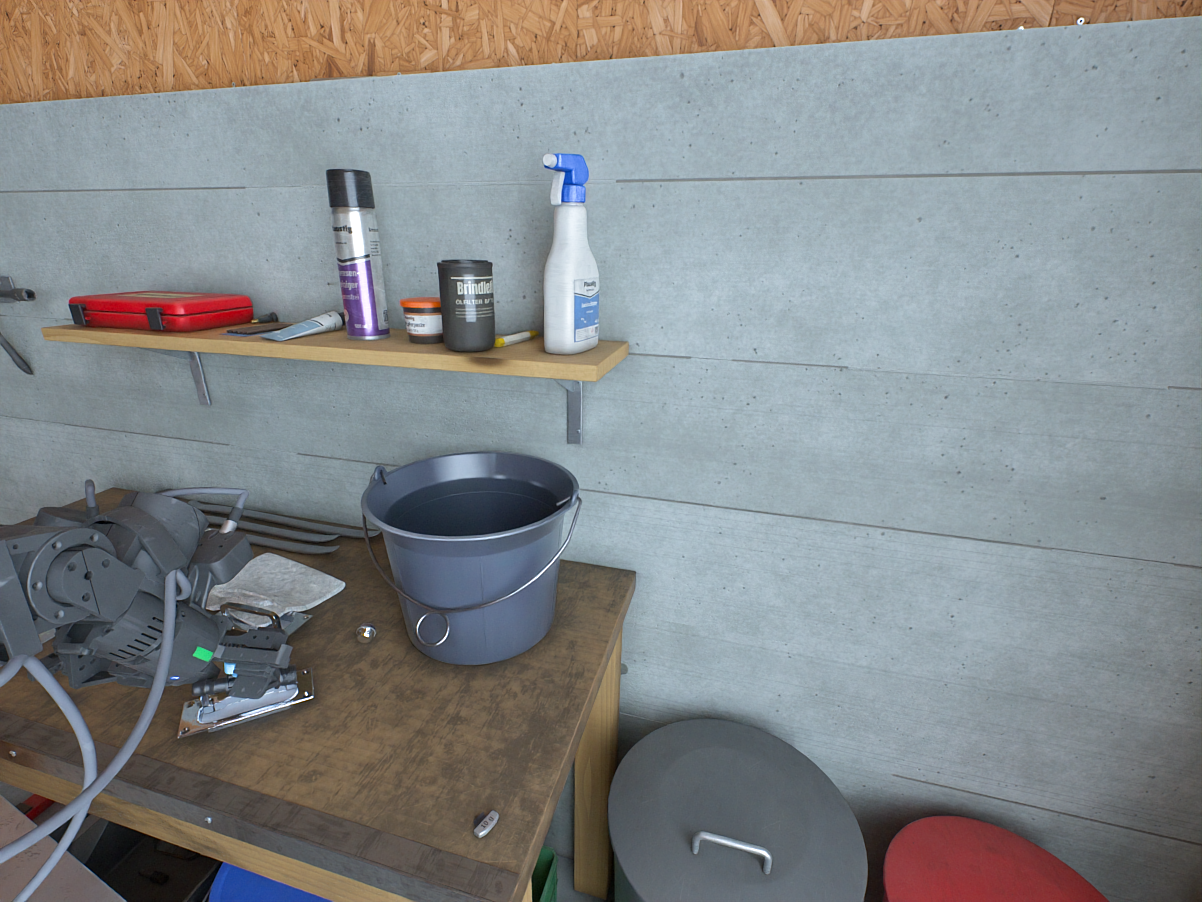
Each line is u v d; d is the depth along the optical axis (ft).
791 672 3.414
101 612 1.219
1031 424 2.603
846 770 3.552
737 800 2.941
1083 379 2.483
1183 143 2.136
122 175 3.493
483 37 2.960
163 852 4.582
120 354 4.025
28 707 2.414
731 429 2.998
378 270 2.872
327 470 3.869
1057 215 2.311
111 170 3.502
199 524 1.526
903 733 3.348
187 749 2.224
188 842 2.156
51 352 4.211
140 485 4.455
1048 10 2.342
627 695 3.831
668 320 2.886
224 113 3.163
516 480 3.178
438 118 2.854
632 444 3.183
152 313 3.025
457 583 2.452
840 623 3.213
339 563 3.507
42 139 3.563
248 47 3.322
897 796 3.515
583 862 4.227
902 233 2.479
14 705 2.423
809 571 3.155
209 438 4.072
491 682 2.576
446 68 3.063
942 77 2.261
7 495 4.989
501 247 2.993
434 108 2.842
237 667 1.629
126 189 3.516
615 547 3.449
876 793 3.550
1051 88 2.184
